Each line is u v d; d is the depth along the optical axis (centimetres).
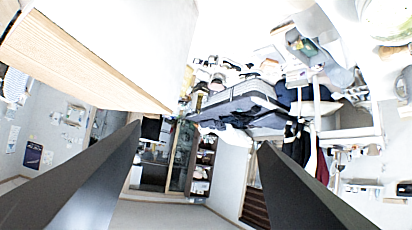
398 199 87.6
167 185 371.1
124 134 5.6
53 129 266.9
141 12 53.2
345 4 18.0
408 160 90.3
